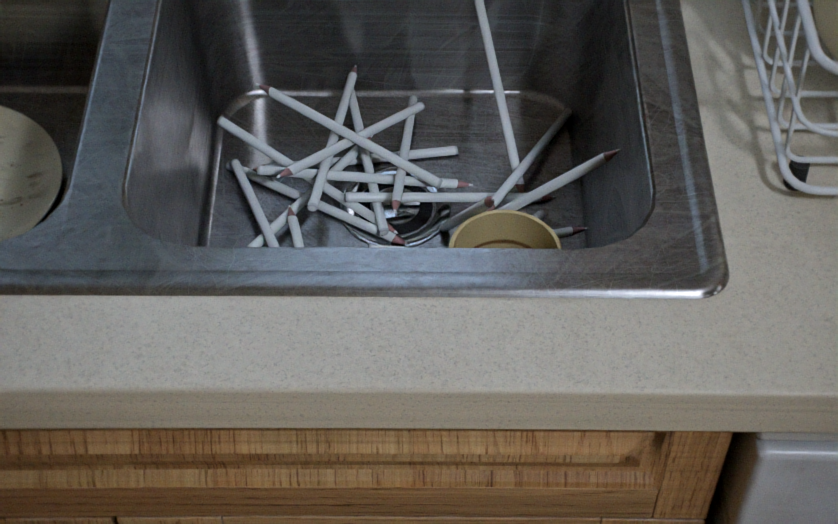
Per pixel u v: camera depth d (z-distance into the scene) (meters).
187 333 0.803
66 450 0.878
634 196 0.929
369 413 0.795
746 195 0.877
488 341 0.800
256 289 0.820
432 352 0.795
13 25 1.169
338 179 1.112
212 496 0.917
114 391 0.778
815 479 0.849
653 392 0.779
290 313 0.813
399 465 0.903
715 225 0.855
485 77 1.206
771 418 0.797
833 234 0.856
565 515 0.935
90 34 1.175
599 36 1.094
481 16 1.136
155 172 0.956
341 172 1.112
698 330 0.807
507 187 1.101
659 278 0.827
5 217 1.107
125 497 0.918
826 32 0.859
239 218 1.119
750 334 0.805
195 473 0.906
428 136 1.182
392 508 0.929
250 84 1.206
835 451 0.832
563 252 0.842
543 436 0.875
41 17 1.163
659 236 0.851
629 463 0.894
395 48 1.184
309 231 1.110
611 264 0.836
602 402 0.786
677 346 0.799
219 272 0.829
